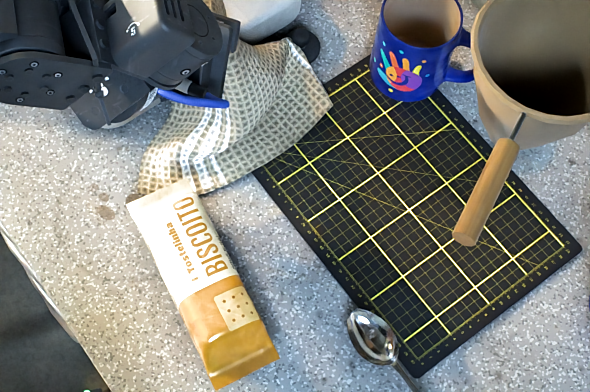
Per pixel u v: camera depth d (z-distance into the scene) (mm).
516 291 886
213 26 670
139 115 955
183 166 920
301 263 894
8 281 1804
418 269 892
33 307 1784
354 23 1011
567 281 895
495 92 616
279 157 937
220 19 751
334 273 887
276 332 864
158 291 877
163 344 856
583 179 941
